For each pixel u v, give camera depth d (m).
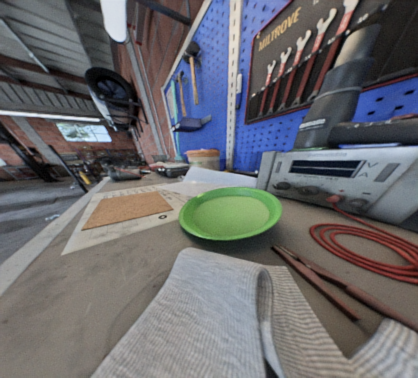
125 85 2.002
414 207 0.136
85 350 0.062
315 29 0.315
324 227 0.155
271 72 0.420
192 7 0.629
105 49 2.712
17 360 0.059
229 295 0.067
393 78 0.254
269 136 0.516
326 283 0.089
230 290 0.068
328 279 0.090
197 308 0.073
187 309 0.074
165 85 1.078
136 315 0.075
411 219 0.166
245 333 0.057
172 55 0.917
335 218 0.175
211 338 0.061
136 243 0.138
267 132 0.517
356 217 0.176
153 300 0.081
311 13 0.310
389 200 0.148
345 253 0.111
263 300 0.064
